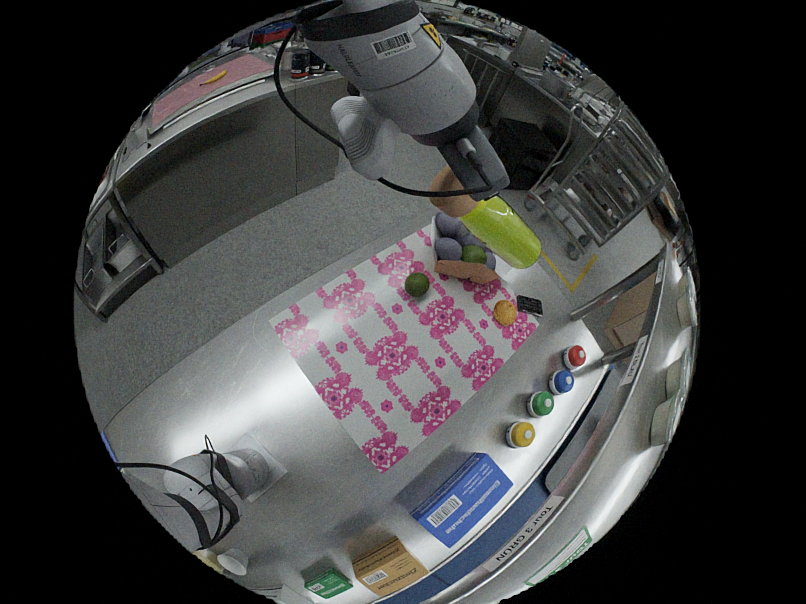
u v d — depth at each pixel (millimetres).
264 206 1797
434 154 2376
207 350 628
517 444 643
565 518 203
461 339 761
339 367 677
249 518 500
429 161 2322
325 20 80
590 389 786
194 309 1512
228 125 1076
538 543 190
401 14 85
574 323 865
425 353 729
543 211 2398
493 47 2404
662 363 307
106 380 1176
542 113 2047
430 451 643
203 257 1638
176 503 157
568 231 2105
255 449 556
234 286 1614
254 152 1345
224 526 223
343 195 2005
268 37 2117
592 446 261
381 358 704
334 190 2009
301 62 1031
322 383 656
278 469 550
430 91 143
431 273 818
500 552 207
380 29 92
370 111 185
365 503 571
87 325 1230
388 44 105
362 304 746
